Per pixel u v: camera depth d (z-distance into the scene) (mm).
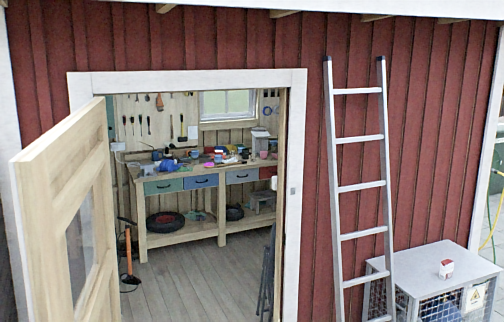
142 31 1966
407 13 2221
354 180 2728
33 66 1811
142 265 4159
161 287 3808
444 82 2862
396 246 3007
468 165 3142
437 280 2673
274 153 4863
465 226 3326
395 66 2631
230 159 4488
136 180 3942
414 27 2633
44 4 1776
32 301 1035
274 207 4919
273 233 2931
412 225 3030
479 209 3281
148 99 4378
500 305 3658
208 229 4453
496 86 3042
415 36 2645
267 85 2255
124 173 4566
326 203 2672
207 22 2086
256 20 2193
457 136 3019
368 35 2517
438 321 2936
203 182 4220
